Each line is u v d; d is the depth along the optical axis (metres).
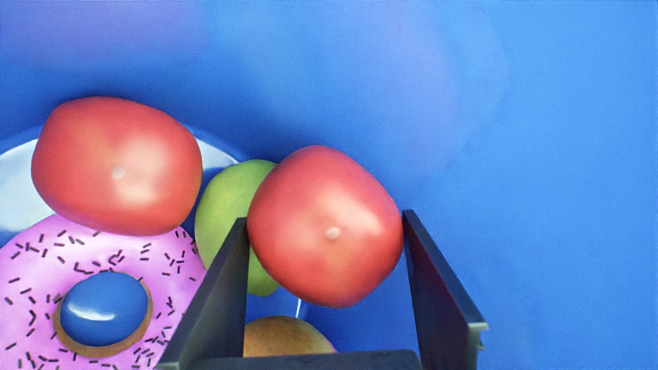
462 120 0.116
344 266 0.130
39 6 0.089
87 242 0.171
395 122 0.134
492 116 0.108
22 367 0.158
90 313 0.202
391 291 0.198
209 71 0.143
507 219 0.131
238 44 0.119
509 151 0.114
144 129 0.142
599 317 0.118
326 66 0.122
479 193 0.134
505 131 0.110
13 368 0.157
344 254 0.129
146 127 0.143
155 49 0.125
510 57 0.090
